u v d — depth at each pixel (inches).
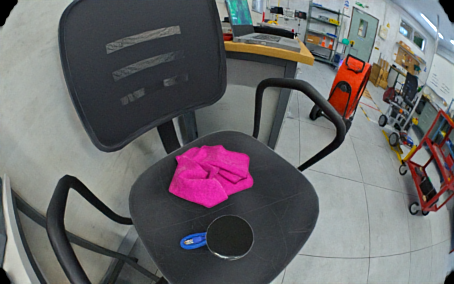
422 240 15.80
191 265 10.30
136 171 25.34
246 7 22.47
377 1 58.97
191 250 11.21
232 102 28.89
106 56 9.79
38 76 5.85
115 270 17.18
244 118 30.56
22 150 5.58
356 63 37.18
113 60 10.49
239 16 19.78
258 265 10.46
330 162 42.59
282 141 48.56
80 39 7.04
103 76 10.85
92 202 10.54
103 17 7.70
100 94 11.34
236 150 19.29
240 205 14.29
